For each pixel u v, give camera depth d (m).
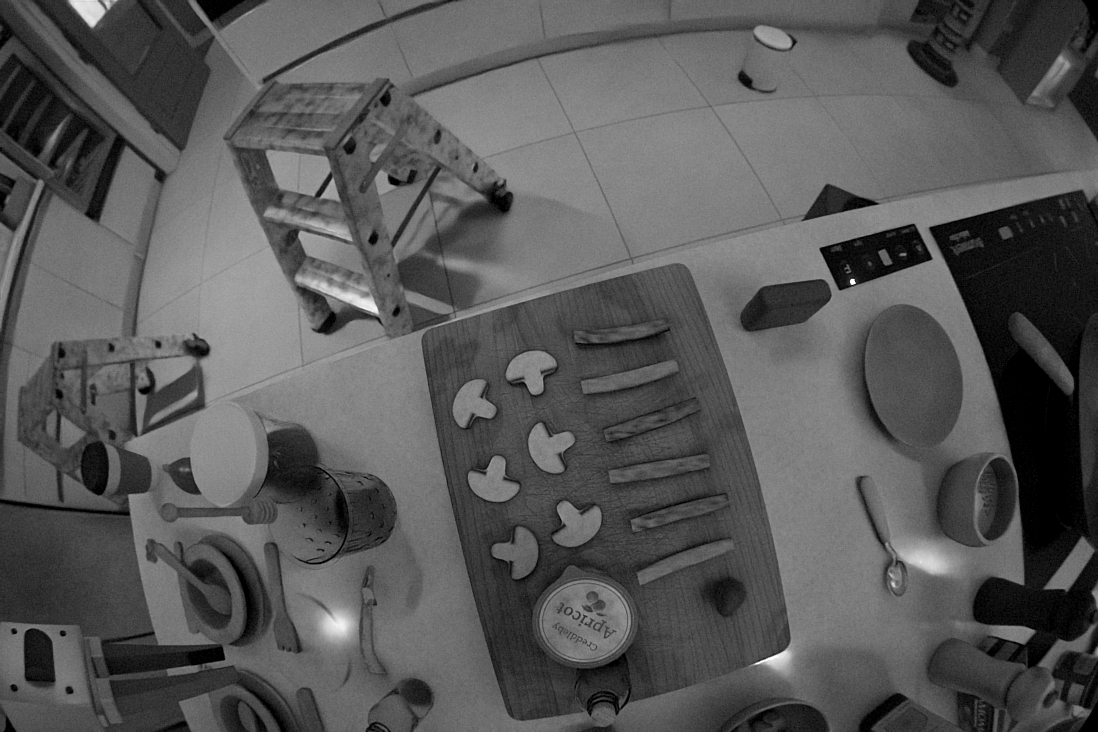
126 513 1.308
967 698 0.207
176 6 2.248
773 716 0.265
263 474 0.307
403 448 0.389
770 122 1.499
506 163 1.569
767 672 0.294
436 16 1.346
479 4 1.343
